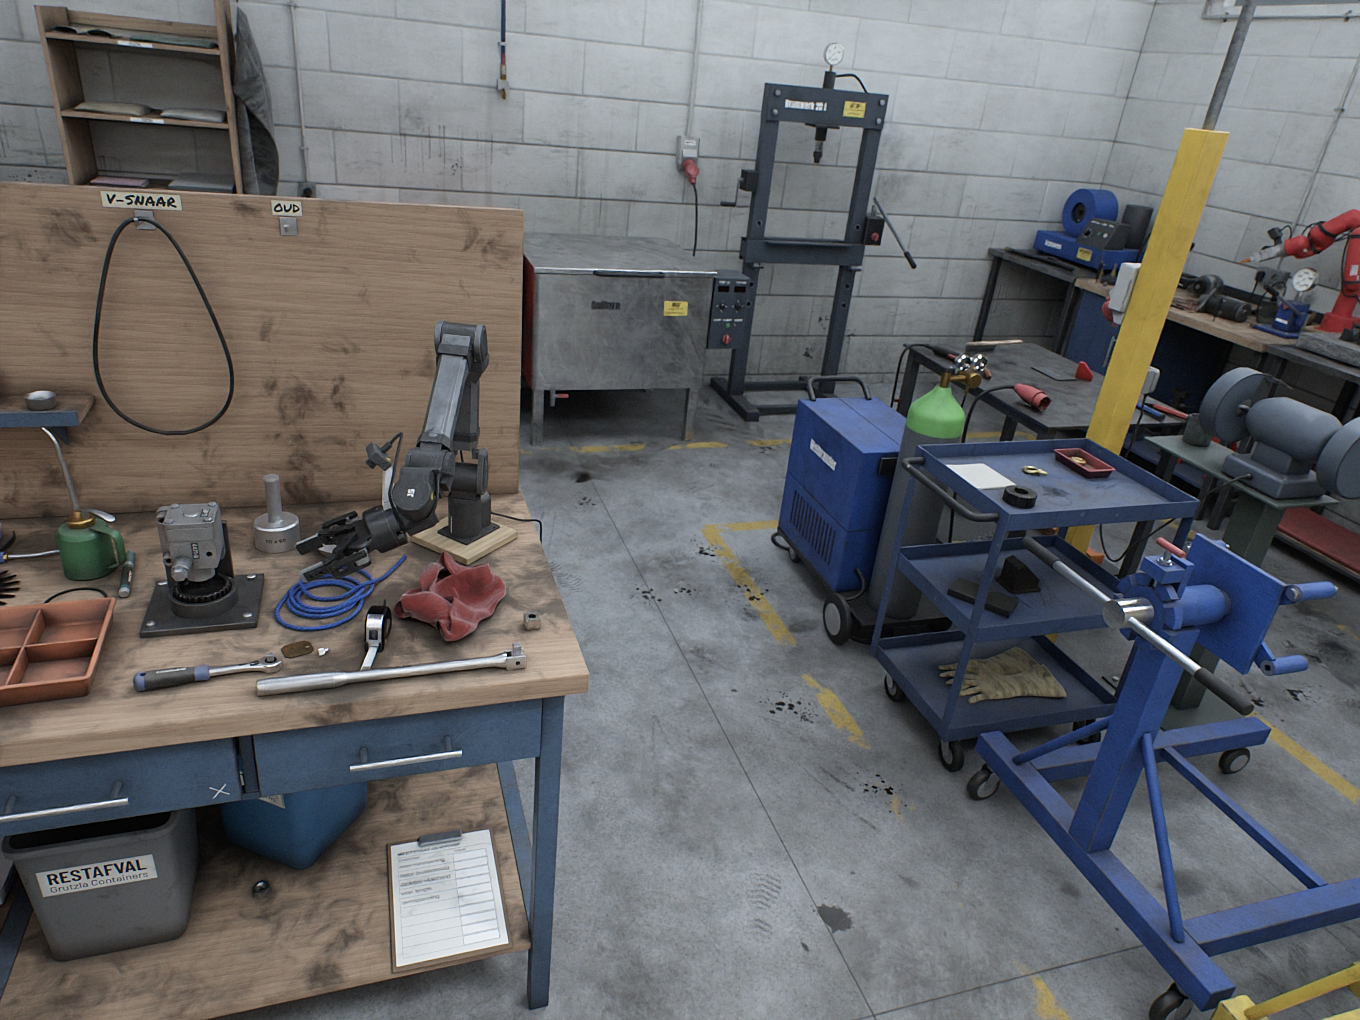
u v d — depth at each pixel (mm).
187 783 1373
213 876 1874
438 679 1440
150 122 3785
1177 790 2690
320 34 4182
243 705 1345
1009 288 5966
